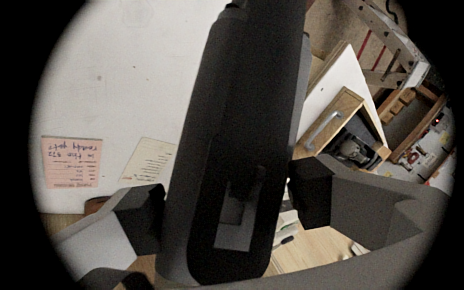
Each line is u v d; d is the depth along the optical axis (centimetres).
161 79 33.4
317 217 5.4
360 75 38.9
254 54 5.0
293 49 5.4
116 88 30.2
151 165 45.8
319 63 34.9
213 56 5.6
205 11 29.3
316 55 36.7
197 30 30.8
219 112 5.6
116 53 26.7
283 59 5.2
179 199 5.4
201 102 5.6
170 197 5.6
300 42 5.4
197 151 5.4
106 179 41.4
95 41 24.0
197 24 30.1
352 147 42.2
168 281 5.4
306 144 38.7
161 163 47.1
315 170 5.4
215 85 5.5
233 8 5.8
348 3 113.2
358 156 42.3
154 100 35.4
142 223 5.1
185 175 5.4
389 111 293.1
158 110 37.3
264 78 5.0
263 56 5.1
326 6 126.9
